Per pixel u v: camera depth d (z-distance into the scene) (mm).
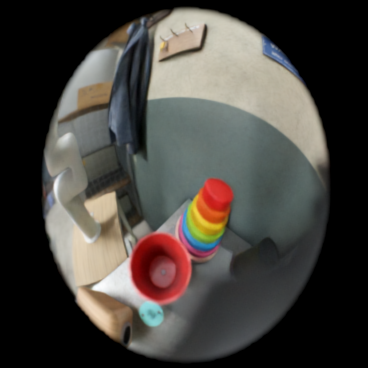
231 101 165
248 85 120
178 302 123
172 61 189
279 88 68
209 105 204
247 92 130
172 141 337
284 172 134
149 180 588
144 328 57
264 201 194
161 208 617
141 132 460
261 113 131
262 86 98
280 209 161
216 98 184
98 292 54
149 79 279
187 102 237
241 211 254
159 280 148
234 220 281
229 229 308
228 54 100
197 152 287
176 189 427
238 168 220
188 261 126
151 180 567
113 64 366
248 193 222
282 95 71
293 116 71
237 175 229
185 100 238
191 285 157
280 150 128
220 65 131
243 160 204
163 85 257
